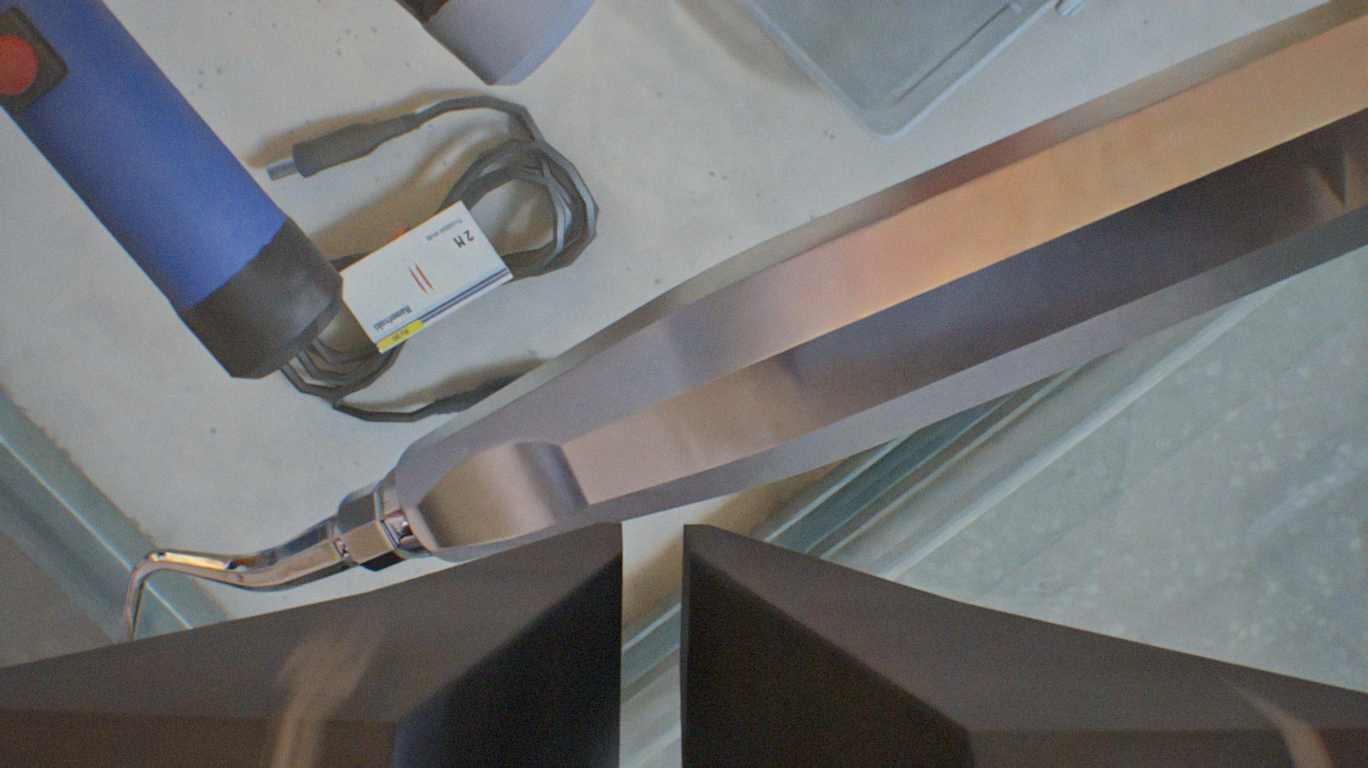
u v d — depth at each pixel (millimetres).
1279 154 174
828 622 125
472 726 111
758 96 722
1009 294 182
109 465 795
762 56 717
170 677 104
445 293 743
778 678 131
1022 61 708
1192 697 104
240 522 797
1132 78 706
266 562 210
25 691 99
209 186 466
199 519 799
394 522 203
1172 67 184
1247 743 96
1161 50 702
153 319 773
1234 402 1193
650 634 792
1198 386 1192
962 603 133
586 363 195
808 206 733
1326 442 1195
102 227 763
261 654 111
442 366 767
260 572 210
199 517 798
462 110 734
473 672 110
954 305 183
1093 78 707
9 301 777
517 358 763
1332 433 1192
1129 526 1224
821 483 761
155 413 786
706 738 152
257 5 729
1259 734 97
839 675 117
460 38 445
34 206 763
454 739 107
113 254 766
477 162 729
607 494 196
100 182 462
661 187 736
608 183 738
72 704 97
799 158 728
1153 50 702
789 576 143
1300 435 1195
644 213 740
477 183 734
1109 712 101
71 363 783
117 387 784
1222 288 181
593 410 194
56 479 783
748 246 740
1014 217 181
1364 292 1163
